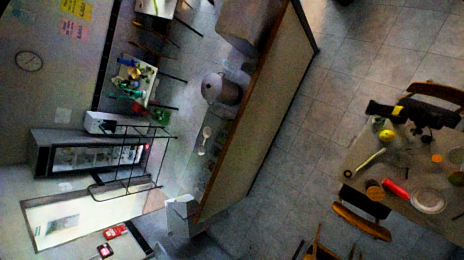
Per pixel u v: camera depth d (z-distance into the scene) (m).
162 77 3.848
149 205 4.369
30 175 3.066
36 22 2.629
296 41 1.871
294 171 2.580
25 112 2.962
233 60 2.101
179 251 2.858
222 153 1.795
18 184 2.829
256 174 2.808
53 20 2.749
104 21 3.200
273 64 1.730
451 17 1.775
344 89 2.262
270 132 2.455
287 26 1.620
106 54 3.426
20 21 2.503
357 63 2.192
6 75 2.630
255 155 2.415
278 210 2.696
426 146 1.343
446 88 1.256
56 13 2.740
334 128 2.319
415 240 1.911
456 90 1.223
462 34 1.734
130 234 2.805
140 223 3.044
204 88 1.661
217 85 1.587
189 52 3.693
